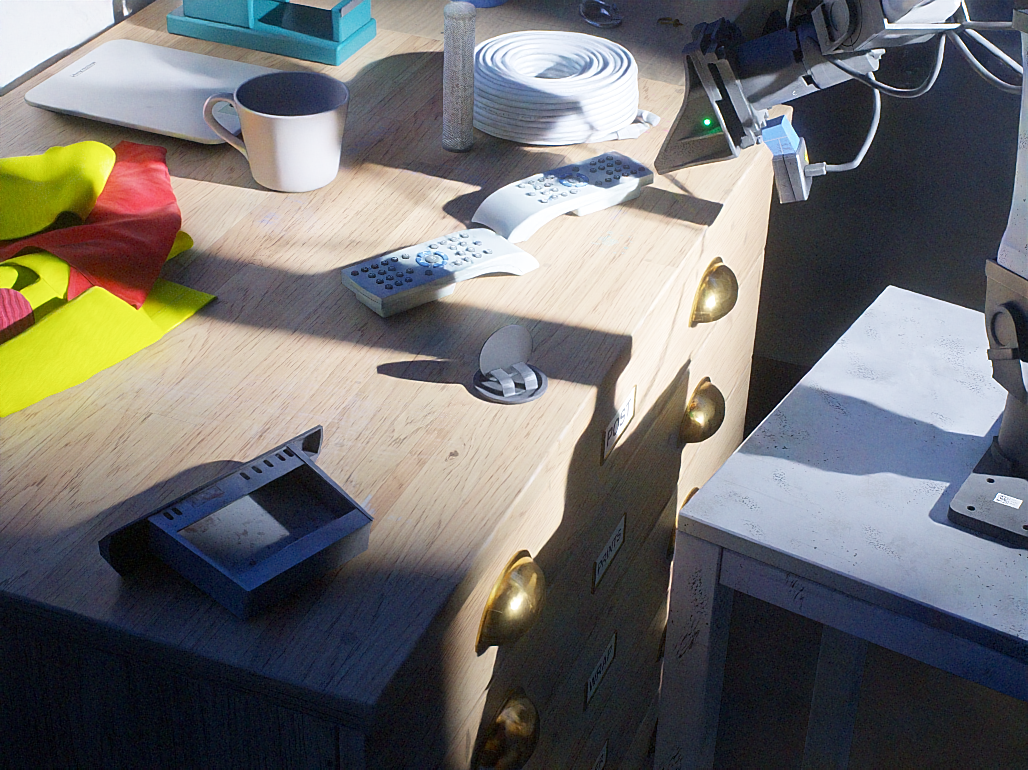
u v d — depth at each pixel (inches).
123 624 46.02
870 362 59.13
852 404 57.05
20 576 47.45
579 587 60.86
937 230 108.35
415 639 45.90
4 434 52.72
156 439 52.75
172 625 46.05
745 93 61.06
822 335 114.68
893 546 51.12
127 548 47.42
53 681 48.25
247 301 59.34
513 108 68.45
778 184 62.62
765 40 60.88
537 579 53.05
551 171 65.48
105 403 54.20
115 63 72.96
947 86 103.95
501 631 51.69
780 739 94.65
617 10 85.66
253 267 61.19
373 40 77.55
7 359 53.48
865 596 49.99
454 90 67.55
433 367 56.40
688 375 68.68
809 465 54.24
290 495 49.97
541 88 68.52
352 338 57.66
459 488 51.24
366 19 76.58
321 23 76.64
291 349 57.01
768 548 51.01
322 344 57.31
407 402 54.75
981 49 102.16
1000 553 51.01
